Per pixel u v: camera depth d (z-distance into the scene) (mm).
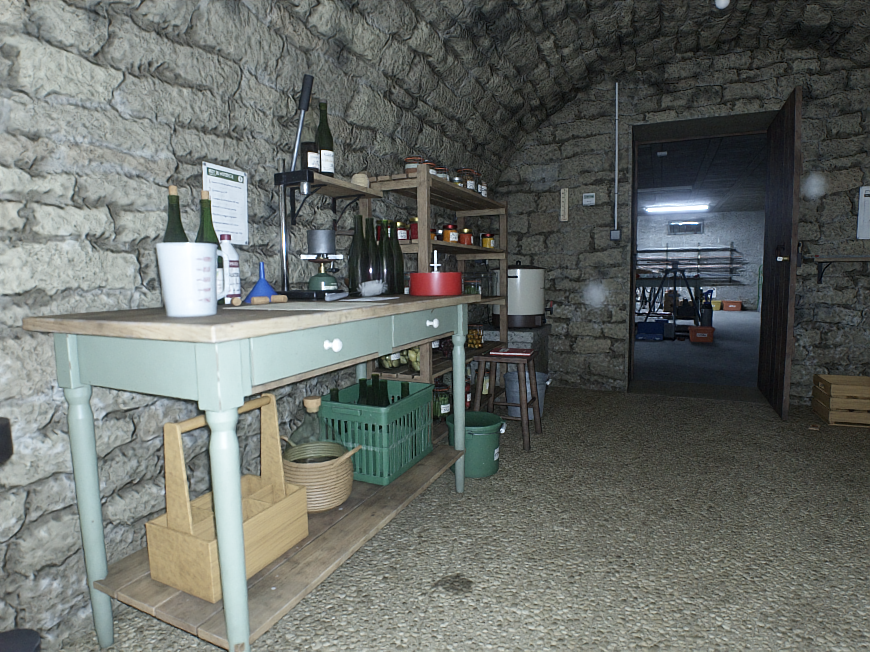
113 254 1235
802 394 3159
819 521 1673
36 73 1042
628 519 1742
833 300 3046
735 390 3613
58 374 1064
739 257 11319
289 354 1040
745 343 6011
